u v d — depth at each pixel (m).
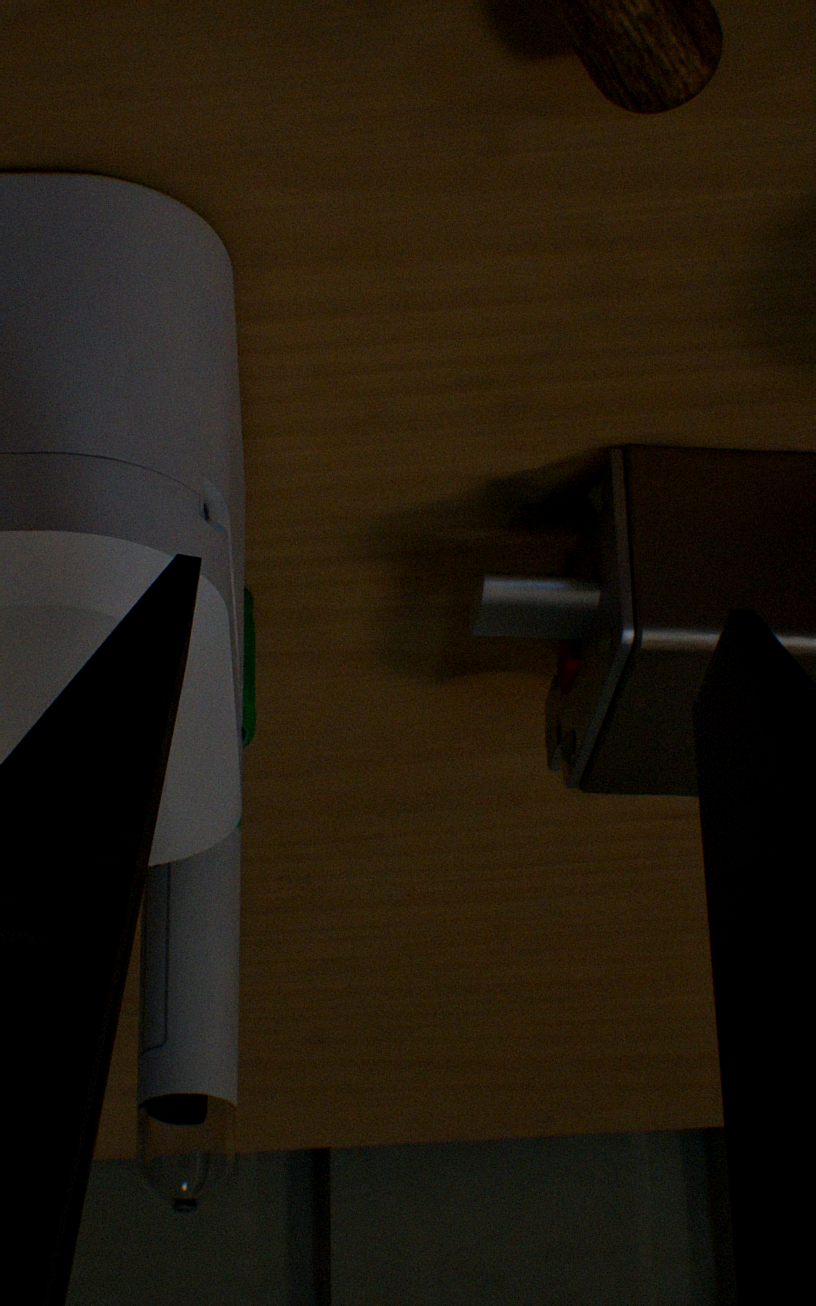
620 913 0.492
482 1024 0.537
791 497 0.359
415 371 0.346
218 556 0.300
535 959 0.510
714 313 0.336
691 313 0.336
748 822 0.168
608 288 0.332
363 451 0.362
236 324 0.337
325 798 0.450
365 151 0.309
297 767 0.440
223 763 0.332
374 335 0.339
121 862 0.148
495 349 0.342
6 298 0.301
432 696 0.420
